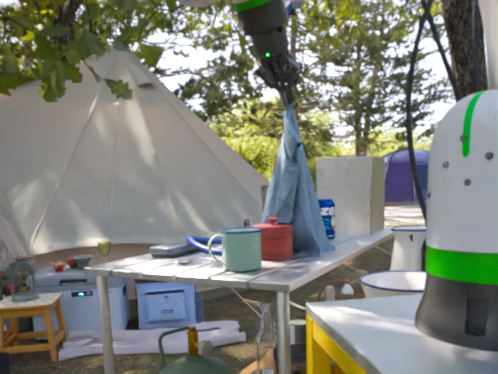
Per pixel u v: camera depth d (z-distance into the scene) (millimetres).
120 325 3017
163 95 4878
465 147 450
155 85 4922
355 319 574
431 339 494
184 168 4299
